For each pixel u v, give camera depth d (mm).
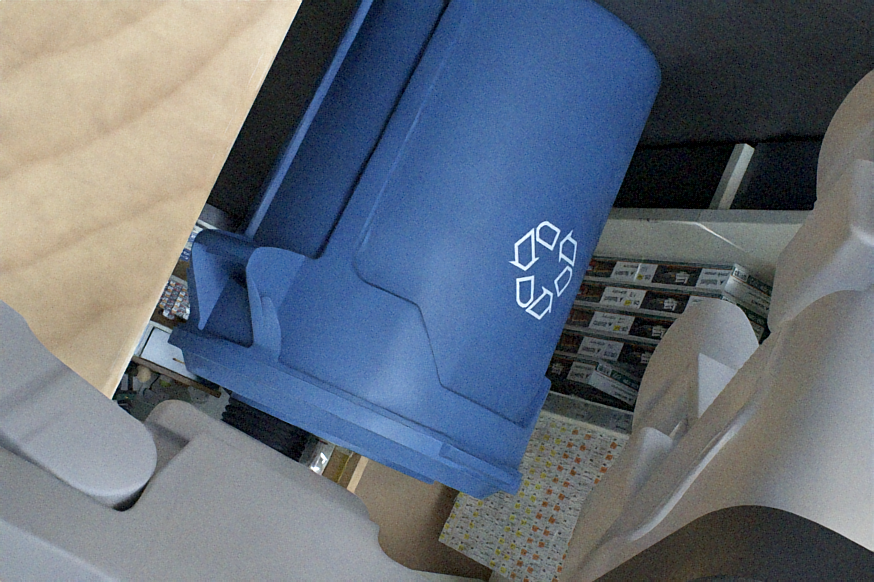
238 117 269
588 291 2945
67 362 258
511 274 2072
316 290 2013
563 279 2155
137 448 133
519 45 2080
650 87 2230
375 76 2118
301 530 135
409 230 2031
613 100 2151
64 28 255
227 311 2076
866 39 1854
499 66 2073
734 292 2548
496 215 2056
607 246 2883
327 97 2180
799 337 152
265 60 270
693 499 138
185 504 131
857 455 135
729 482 134
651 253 2770
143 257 263
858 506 131
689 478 145
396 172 2051
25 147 254
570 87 2100
